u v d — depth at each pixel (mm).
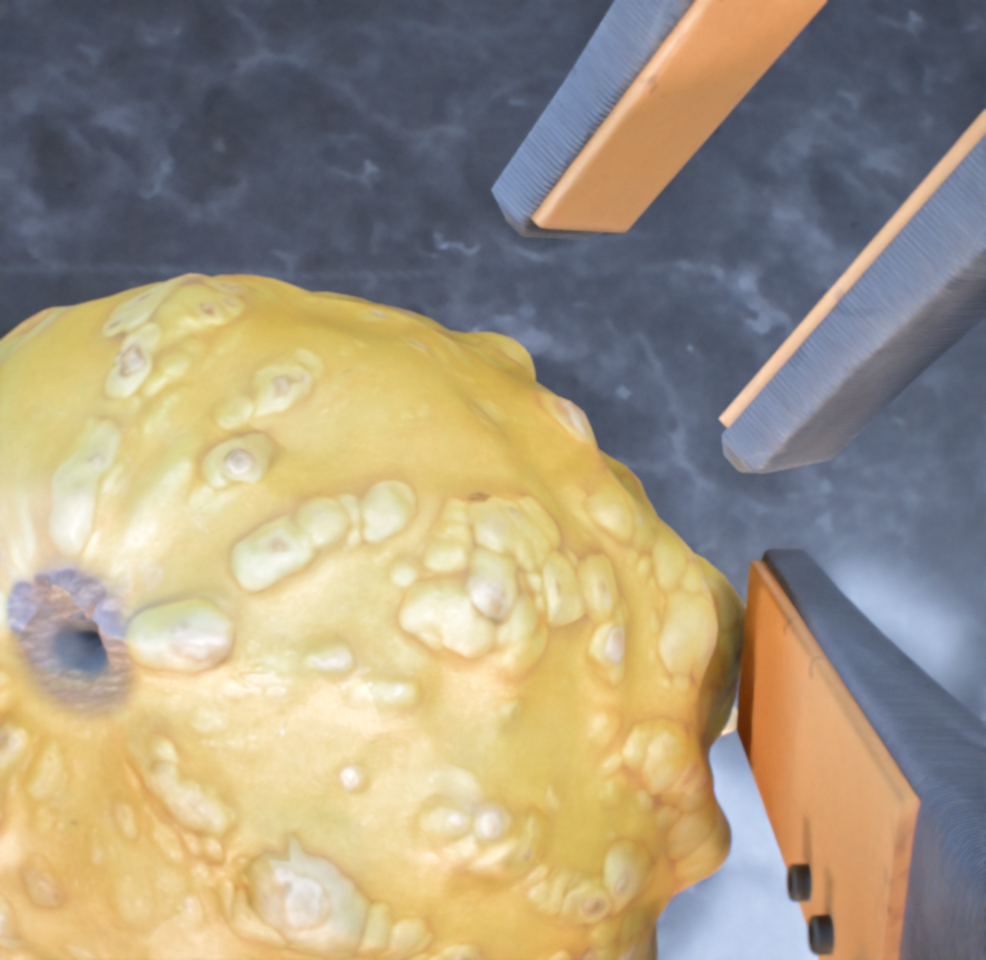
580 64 151
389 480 144
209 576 140
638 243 529
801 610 156
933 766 128
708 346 520
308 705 141
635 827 157
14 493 145
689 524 500
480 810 144
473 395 157
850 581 501
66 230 508
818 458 157
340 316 157
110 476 143
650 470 505
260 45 536
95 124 520
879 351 143
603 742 153
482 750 145
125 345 148
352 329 154
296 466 144
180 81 529
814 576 162
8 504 145
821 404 145
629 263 526
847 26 565
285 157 524
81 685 145
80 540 143
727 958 461
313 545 141
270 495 141
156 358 146
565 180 154
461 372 159
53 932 154
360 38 541
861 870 134
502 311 516
